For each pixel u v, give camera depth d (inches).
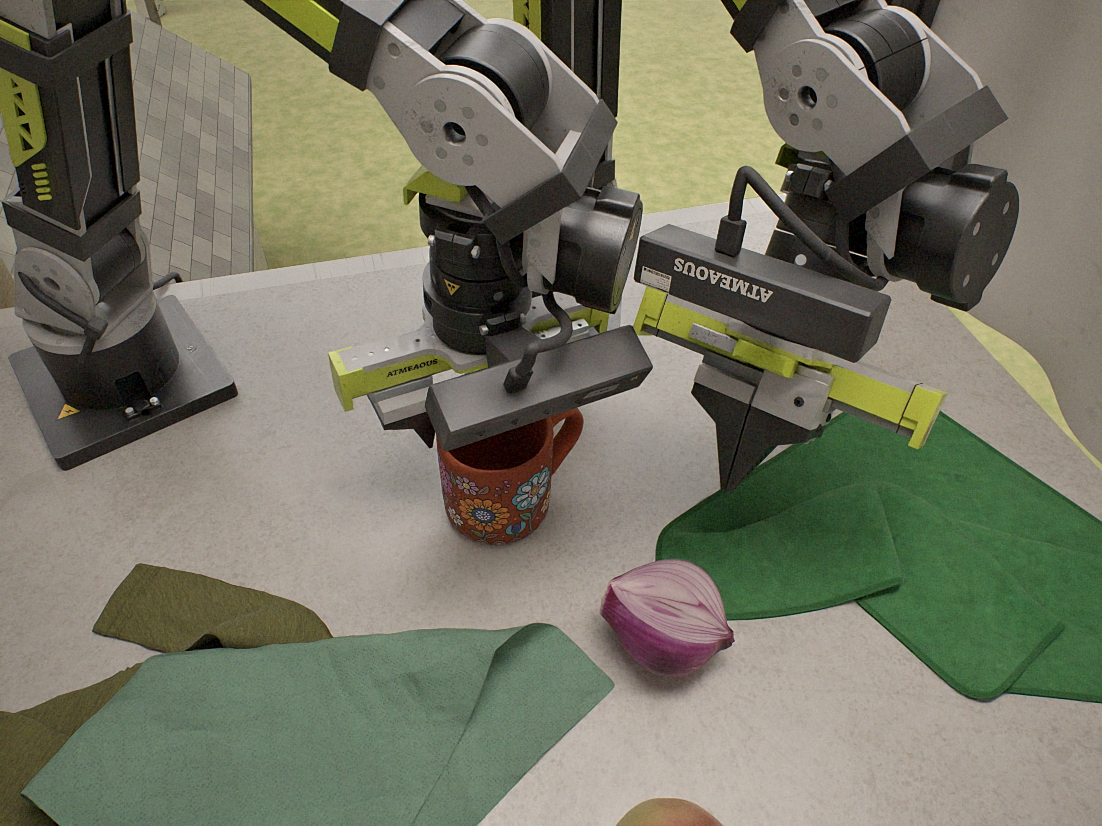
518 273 17.52
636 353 18.31
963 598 22.20
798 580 22.85
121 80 19.91
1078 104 25.05
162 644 21.15
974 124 15.97
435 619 22.00
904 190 16.54
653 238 16.86
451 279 18.39
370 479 25.16
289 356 28.76
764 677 21.07
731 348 19.54
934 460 25.99
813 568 22.96
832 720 20.35
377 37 14.57
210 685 19.51
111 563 22.97
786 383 18.85
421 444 26.15
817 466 25.73
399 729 19.77
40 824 17.43
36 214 21.28
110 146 21.01
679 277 16.73
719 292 16.31
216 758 18.58
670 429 26.80
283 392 27.58
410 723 19.86
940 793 19.22
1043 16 26.04
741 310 16.17
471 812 18.68
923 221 16.26
